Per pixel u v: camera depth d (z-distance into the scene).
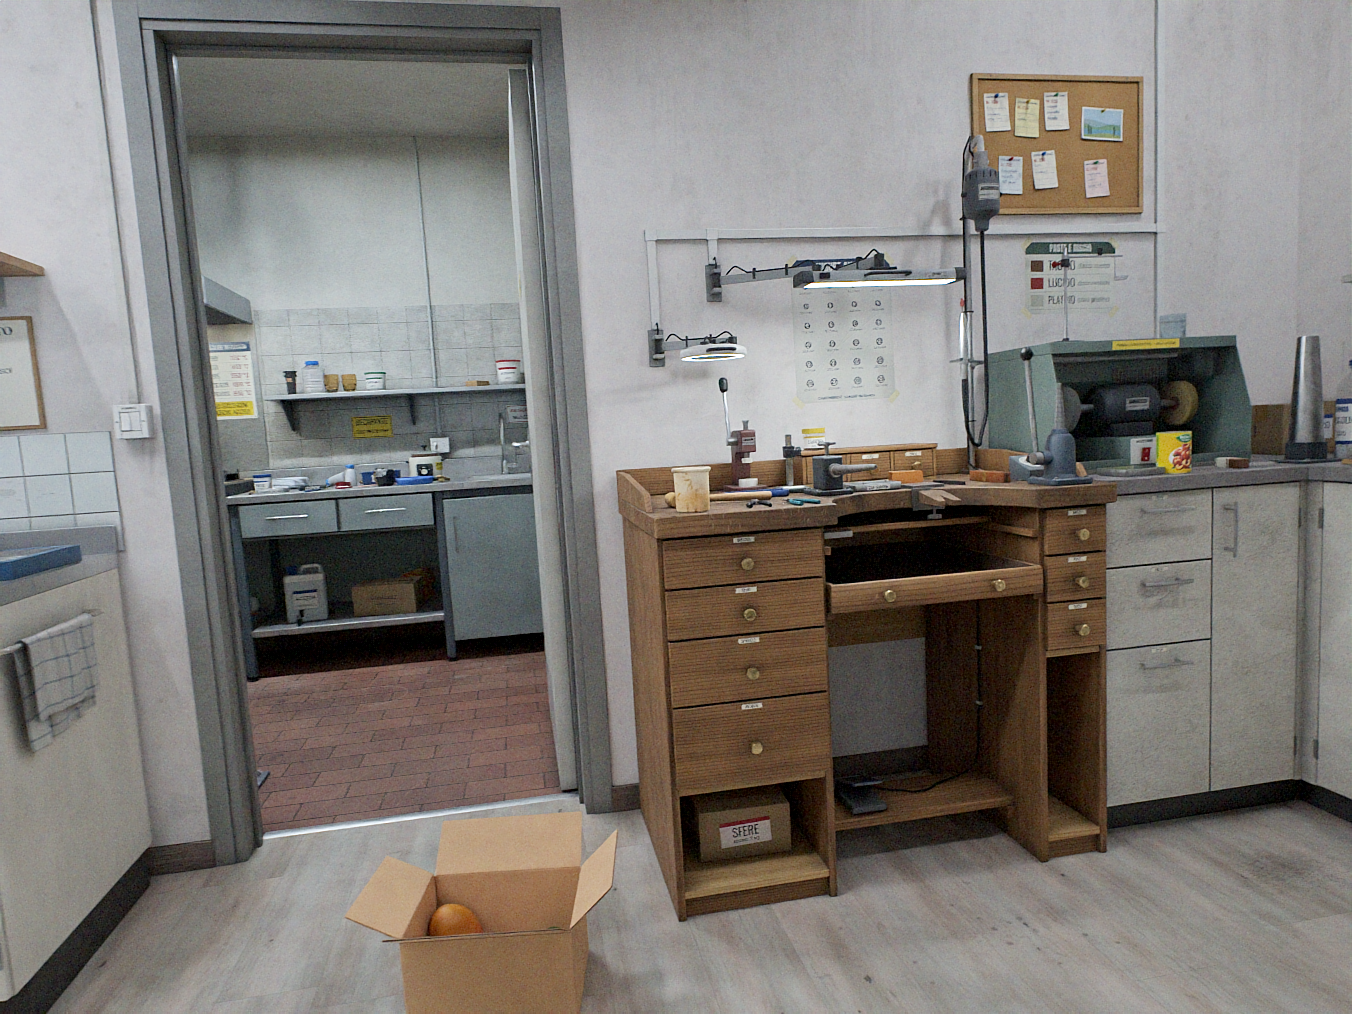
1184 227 2.610
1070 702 2.133
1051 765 2.232
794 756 1.870
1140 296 2.604
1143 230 2.568
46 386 2.075
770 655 1.838
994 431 2.488
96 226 2.063
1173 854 2.039
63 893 1.769
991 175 2.220
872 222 2.425
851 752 2.564
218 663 2.207
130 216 2.075
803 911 1.889
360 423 4.619
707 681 1.817
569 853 1.795
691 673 1.809
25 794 1.664
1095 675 2.031
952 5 2.410
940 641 2.450
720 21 2.294
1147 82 2.543
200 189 4.379
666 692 1.820
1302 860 1.981
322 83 3.813
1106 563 2.032
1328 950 1.657
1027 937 1.751
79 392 2.089
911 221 2.446
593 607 2.370
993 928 1.788
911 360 2.485
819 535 1.834
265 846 2.346
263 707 3.623
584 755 2.411
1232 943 1.694
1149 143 2.563
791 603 1.836
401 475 4.666
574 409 2.310
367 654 4.441
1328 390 2.626
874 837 2.203
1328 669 2.098
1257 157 2.635
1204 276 2.639
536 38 2.211
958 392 2.522
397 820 2.460
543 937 1.544
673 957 1.751
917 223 2.450
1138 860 2.021
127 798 2.074
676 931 1.841
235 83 3.762
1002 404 2.437
